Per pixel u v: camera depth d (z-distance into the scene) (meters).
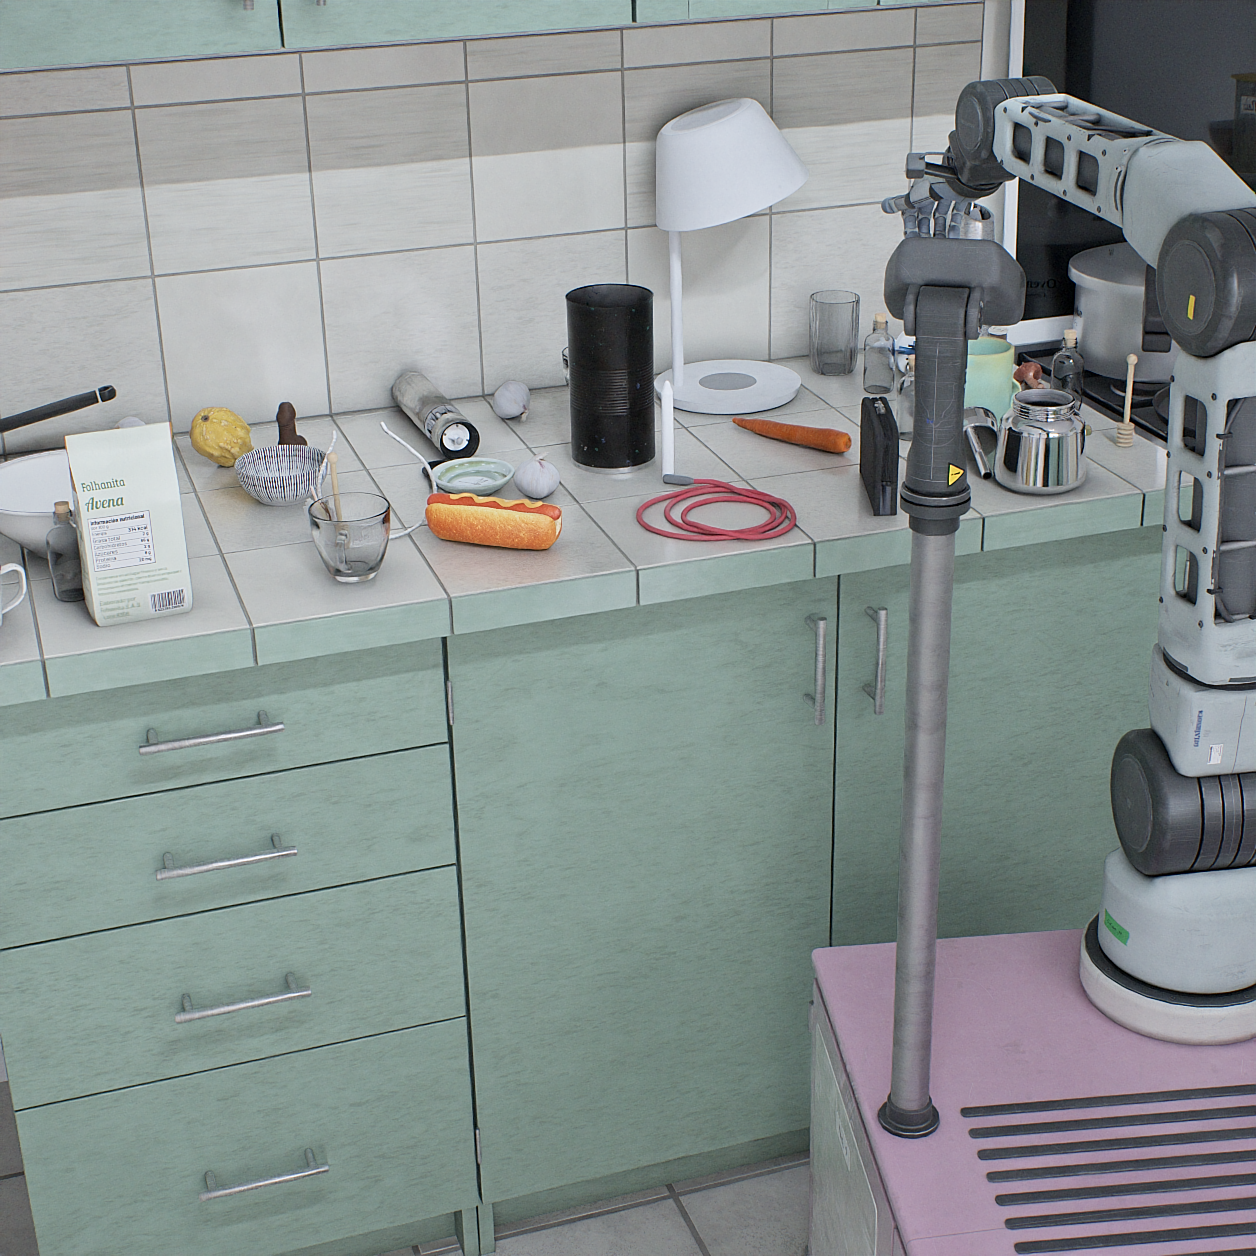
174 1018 2.209
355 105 2.466
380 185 2.513
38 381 2.472
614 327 2.317
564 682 2.204
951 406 1.456
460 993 2.316
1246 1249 1.583
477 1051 2.354
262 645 2.027
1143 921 1.813
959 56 2.693
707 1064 2.471
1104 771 2.493
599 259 2.641
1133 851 1.827
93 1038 2.187
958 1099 1.761
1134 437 2.464
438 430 2.430
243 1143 2.300
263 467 2.369
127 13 2.048
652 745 2.270
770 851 2.378
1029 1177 1.665
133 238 2.443
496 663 2.168
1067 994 1.899
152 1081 2.236
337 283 2.543
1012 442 2.283
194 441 2.408
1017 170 1.897
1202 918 1.787
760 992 2.454
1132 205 1.706
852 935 2.466
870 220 2.743
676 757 2.287
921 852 1.613
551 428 2.542
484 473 2.371
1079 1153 1.693
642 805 2.297
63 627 2.026
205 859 2.147
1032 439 2.267
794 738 2.328
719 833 2.345
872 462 2.238
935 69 2.689
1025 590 2.352
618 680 2.224
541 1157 2.444
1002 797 2.458
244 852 2.159
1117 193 1.727
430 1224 2.511
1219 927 1.789
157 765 2.088
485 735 2.198
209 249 2.476
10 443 2.490
